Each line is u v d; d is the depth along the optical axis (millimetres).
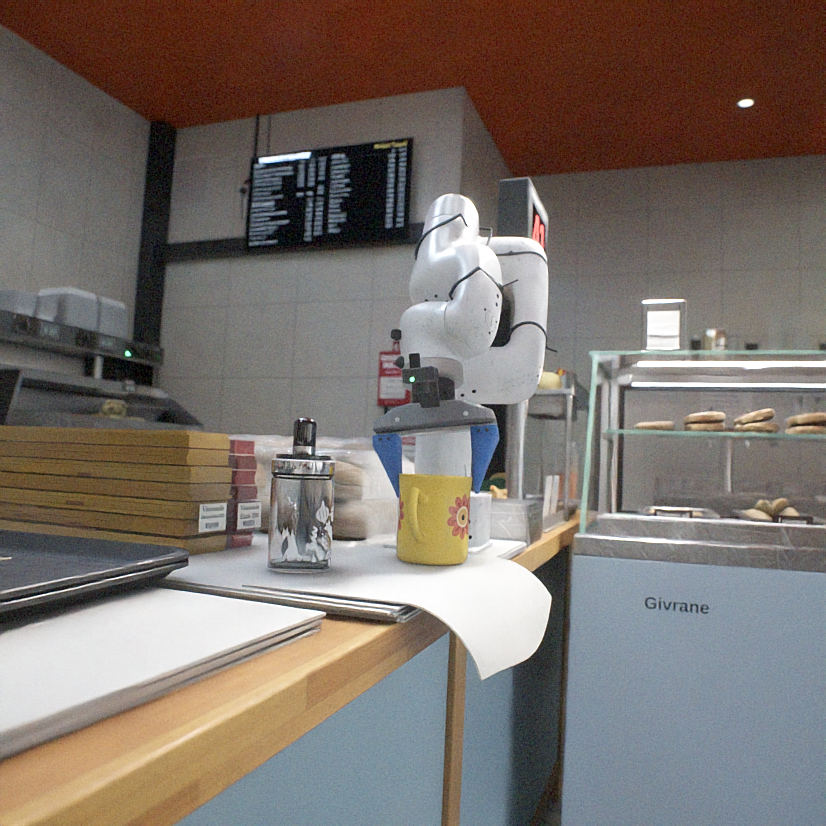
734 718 1281
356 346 3710
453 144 3612
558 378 1909
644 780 1325
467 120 3695
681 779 1303
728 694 1288
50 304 3198
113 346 3509
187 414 3830
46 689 339
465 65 3419
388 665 566
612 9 2920
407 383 809
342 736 696
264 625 499
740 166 4297
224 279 4021
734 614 1296
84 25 3157
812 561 1258
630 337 4450
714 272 4307
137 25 3156
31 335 3042
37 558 660
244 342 3943
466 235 971
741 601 1293
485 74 3493
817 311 4095
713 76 3383
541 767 1864
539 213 1410
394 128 3732
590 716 1368
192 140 4177
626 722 1345
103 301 3495
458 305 855
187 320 4086
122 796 285
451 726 1024
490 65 3408
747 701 1276
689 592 1325
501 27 3093
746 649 1284
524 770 1630
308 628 534
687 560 1331
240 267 3990
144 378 3887
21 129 3289
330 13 3041
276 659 463
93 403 3758
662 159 4362
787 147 4082
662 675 1330
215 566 740
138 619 493
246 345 3938
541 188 4713
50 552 684
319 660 466
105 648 416
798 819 1230
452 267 907
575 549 1402
